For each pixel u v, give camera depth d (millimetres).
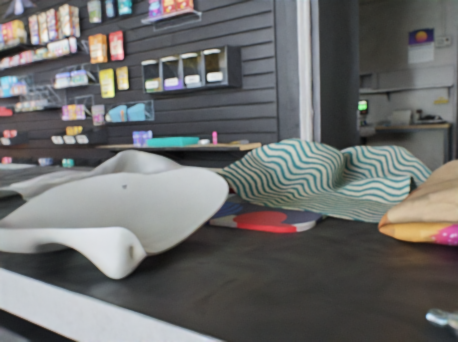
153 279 201
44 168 836
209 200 285
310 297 172
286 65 1963
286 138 2027
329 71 2201
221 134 2243
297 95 1950
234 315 159
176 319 158
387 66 5355
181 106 2358
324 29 2100
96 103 2782
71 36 2742
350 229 274
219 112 2212
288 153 415
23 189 435
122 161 587
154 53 2424
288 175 407
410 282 183
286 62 1960
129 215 299
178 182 315
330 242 247
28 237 208
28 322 255
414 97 5200
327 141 2190
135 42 2500
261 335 143
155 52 2418
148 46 2444
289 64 1952
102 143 2800
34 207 294
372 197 358
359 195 363
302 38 1947
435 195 213
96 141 2683
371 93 5493
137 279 202
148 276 205
